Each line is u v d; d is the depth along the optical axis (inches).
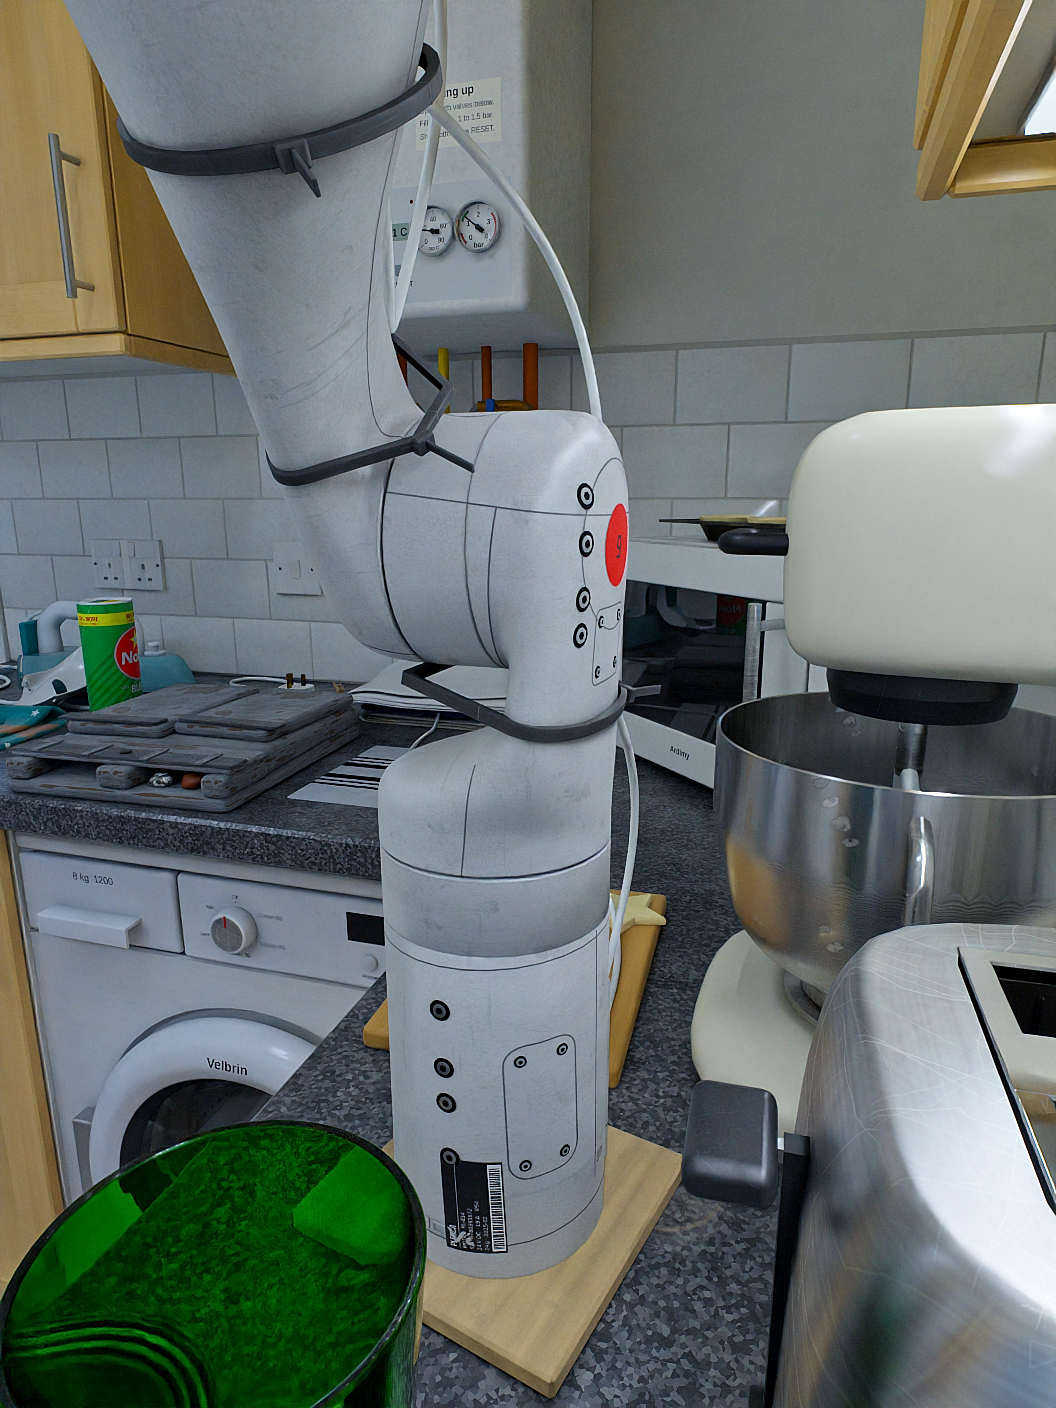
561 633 11.23
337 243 9.16
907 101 42.36
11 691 56.43
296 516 11.32
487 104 37.26
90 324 43.97
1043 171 19.92
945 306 43.83
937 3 17.47
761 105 44.18
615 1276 13.87
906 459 14.92
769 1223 15.31
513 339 46.38
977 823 14.39
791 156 44.30
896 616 15.49
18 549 64.09
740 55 43.95
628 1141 16.70
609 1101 18.38
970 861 14.56
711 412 47.94
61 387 59.78
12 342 45.77
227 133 7.69
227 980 37.95
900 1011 8.47
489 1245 13.61
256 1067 36.18
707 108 44.91
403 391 12.48
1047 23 15.09
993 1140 6.78
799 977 17.44
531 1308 13.29
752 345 46.63
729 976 20.57
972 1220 6.05
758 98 44.15
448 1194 13.57
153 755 35.93
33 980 41.33
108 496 60.68
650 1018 21.27
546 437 11.07
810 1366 6.98
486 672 51.28
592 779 12.52
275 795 36.97
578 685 11.75
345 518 11.43
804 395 46.40
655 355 48.12
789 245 45.23
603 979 13.80
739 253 45.99
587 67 44.89
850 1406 6.28
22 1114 42.46
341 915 35.18
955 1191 6.30
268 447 10.67
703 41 44.28
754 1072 17.28
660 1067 19.46
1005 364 43.43
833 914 15.83
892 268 44.13
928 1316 5.79
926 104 18.60
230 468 57.40
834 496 15.58
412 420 12.14
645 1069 19.40
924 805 14.53
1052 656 14.79
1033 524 14.38
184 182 8.13
